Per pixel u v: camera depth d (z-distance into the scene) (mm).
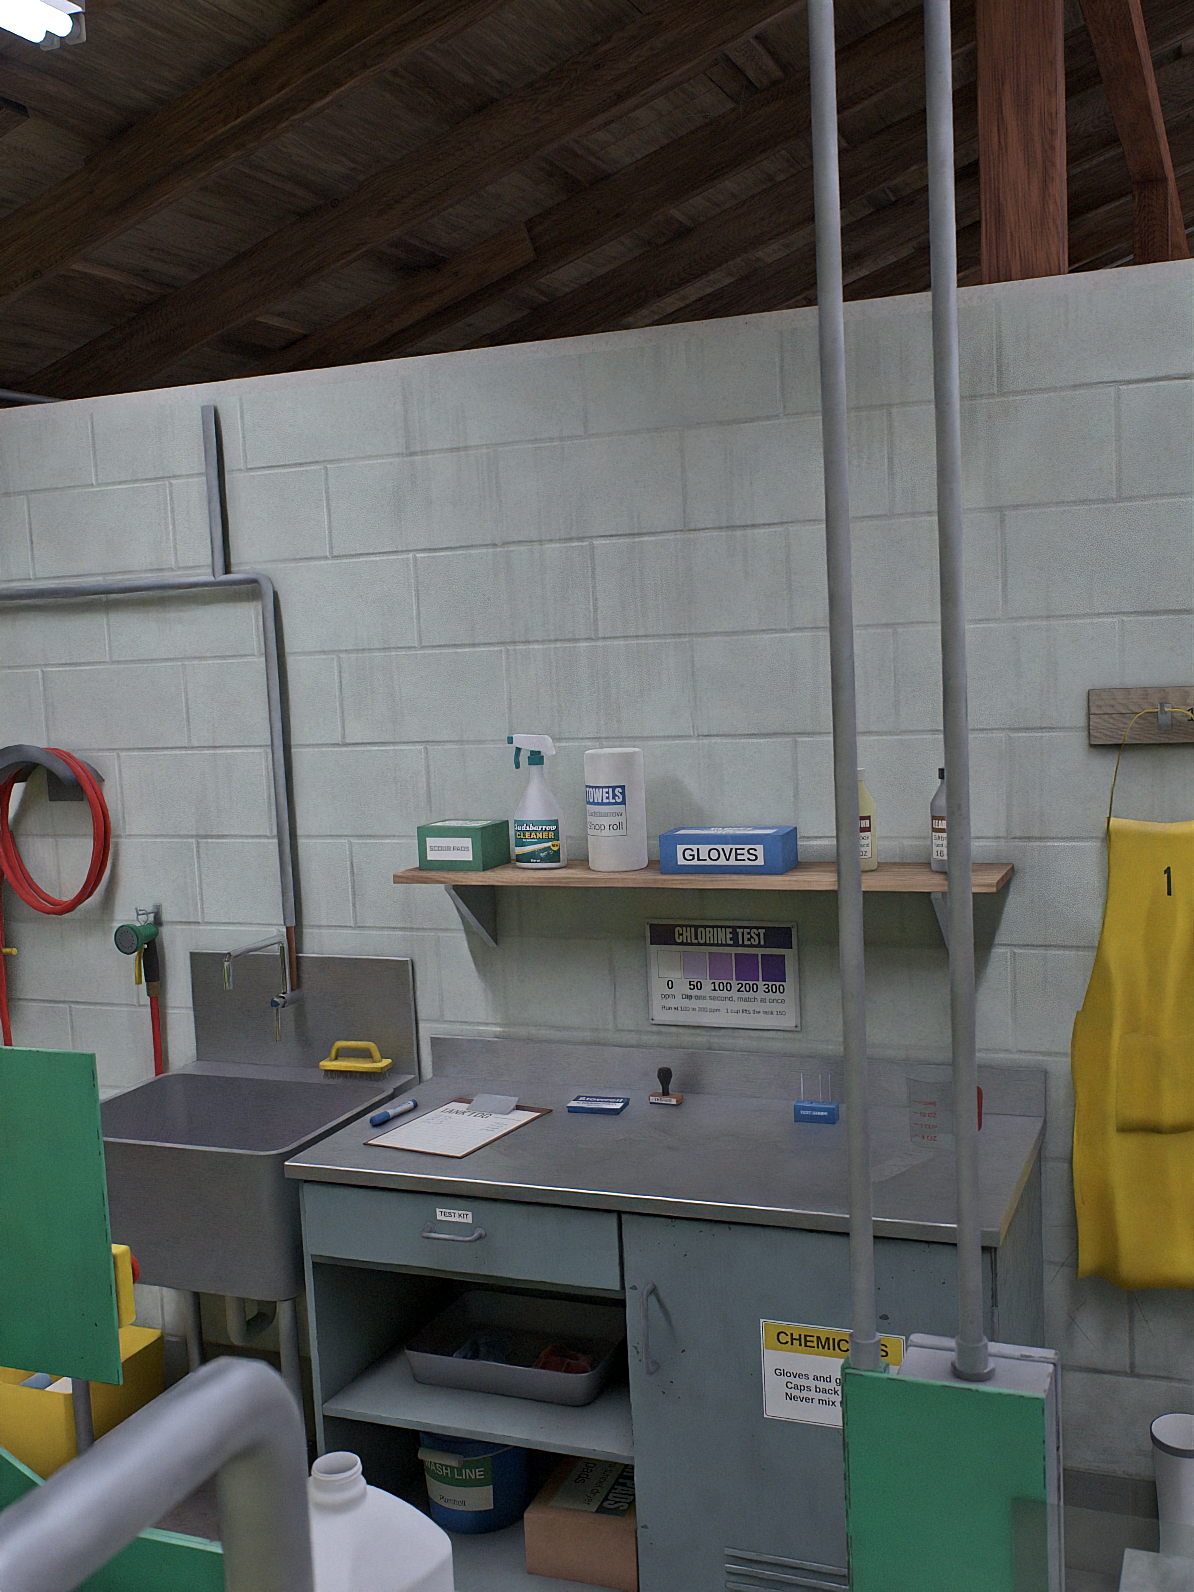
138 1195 3160
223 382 3523
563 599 3276
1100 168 7184
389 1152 2994
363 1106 3302
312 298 5653
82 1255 1598
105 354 5216
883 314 2970
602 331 7052
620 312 6324
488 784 3389
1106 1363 3034
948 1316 2529
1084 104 6501
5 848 3815
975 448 2935
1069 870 2957
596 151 5285
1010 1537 1197
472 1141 3023
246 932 3665
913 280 7545
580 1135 3040
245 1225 3071
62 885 3852
